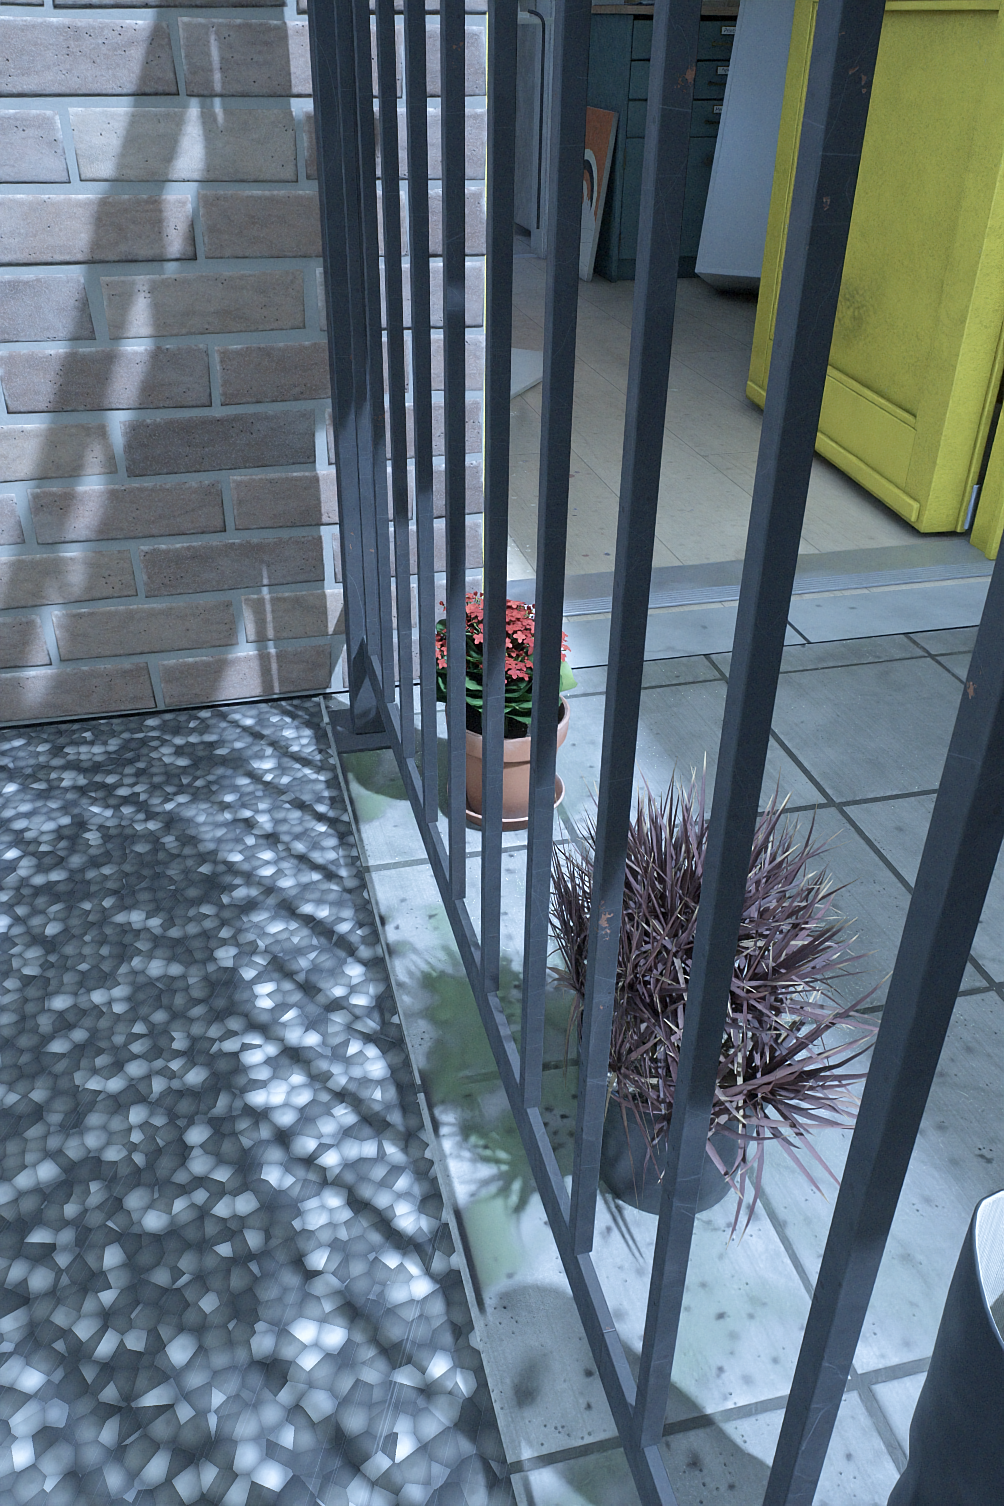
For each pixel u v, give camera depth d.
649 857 0.755
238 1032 1.040
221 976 1.100
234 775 1.390
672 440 2.507
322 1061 1.013
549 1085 0.987
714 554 1.976
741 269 3.529
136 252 1.235
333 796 1.356
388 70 0.853
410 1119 0.961
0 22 1.111
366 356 1.223
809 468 0.338
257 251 1.263
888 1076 0.313
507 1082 0.839
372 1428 0.752
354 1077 0.998
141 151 1.191
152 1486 0.721
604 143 3.822
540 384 2.876
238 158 1.215
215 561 1.426
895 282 2.091
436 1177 0.913
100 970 1.105
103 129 1.174
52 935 1.146
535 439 2.501
